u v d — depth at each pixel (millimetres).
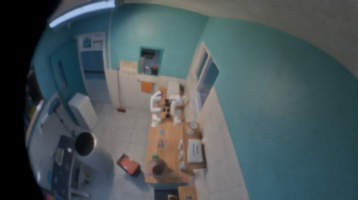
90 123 1648
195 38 1851
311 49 235
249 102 526
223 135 716
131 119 2538
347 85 139
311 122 248
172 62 2139
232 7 380
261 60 463
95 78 2649
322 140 207
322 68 210
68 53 729
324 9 53
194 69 2025
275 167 340
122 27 1254
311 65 245
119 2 356
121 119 2394
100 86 2650
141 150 2166
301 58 277
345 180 105
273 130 381
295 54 298
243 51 599
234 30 712
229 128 663
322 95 218
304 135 265
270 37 403
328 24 77
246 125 528
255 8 257
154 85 2455
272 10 199
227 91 734
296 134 291
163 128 1816
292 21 186
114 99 2400
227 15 695
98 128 1906
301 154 261
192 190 1066
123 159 1488
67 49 647
